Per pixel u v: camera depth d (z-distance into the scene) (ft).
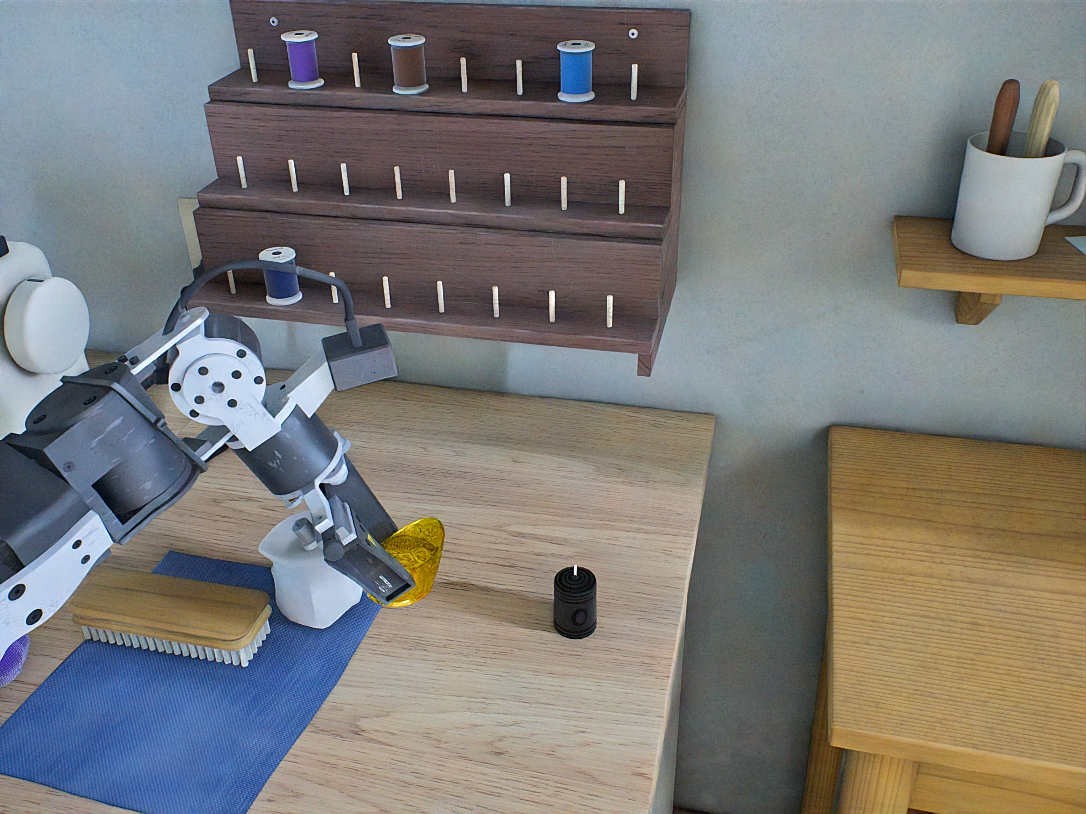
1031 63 2.954
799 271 3.423
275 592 2.898
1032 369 3.420
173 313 2.075
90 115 3.723
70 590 1.897
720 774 4.762
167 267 3.990
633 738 2.538
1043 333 3.349
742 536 4.036
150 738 2.569
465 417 3.781
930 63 3.011
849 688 2.617
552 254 3.050
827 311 3.474
